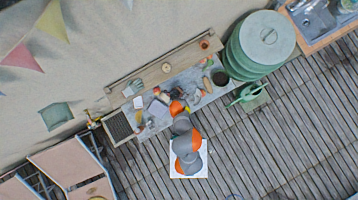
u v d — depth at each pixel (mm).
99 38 1356
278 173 3402
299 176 3399
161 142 3446
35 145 2902
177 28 1858
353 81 3561
